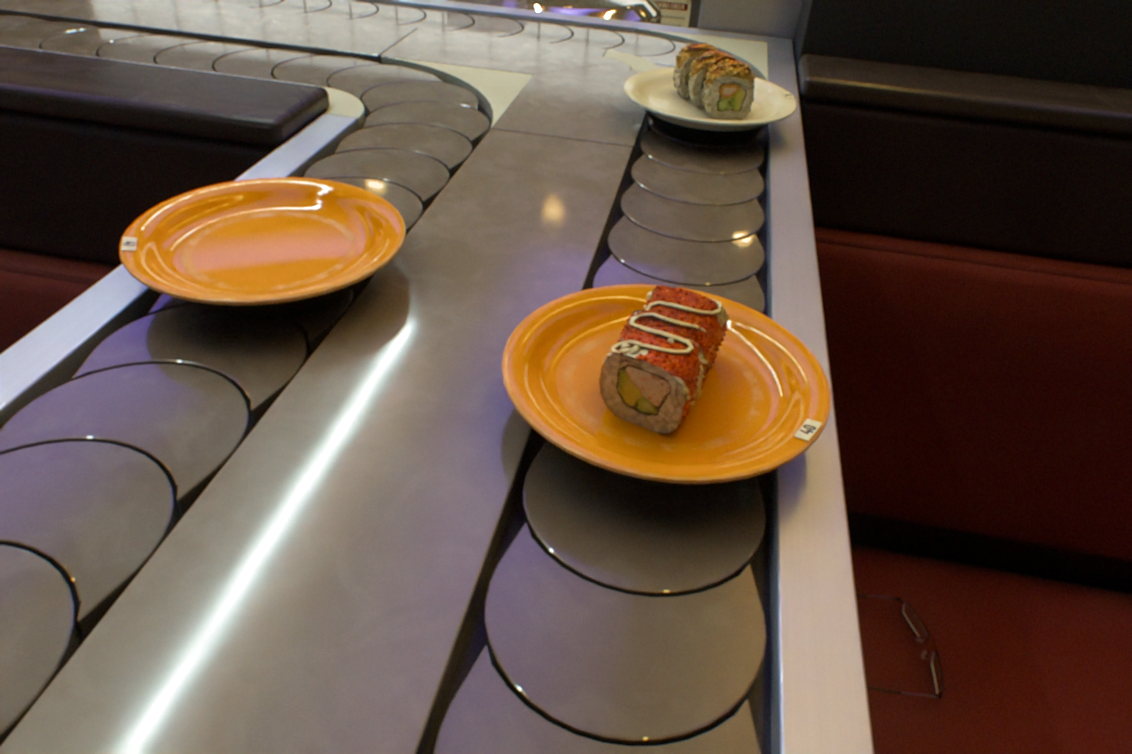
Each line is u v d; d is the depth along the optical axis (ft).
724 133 2.233
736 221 1.899
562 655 0.939
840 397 3.182
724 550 1.082
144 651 0.895
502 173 2.006
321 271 1.473
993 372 3.001
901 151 2.735
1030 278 2.812
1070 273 2.795
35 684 0.871
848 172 2.806
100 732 0.820
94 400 1.247
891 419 3.196
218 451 1.174
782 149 2.259
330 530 1.050
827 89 2.661
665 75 2.490
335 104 2.328
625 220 1.867
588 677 0.918
